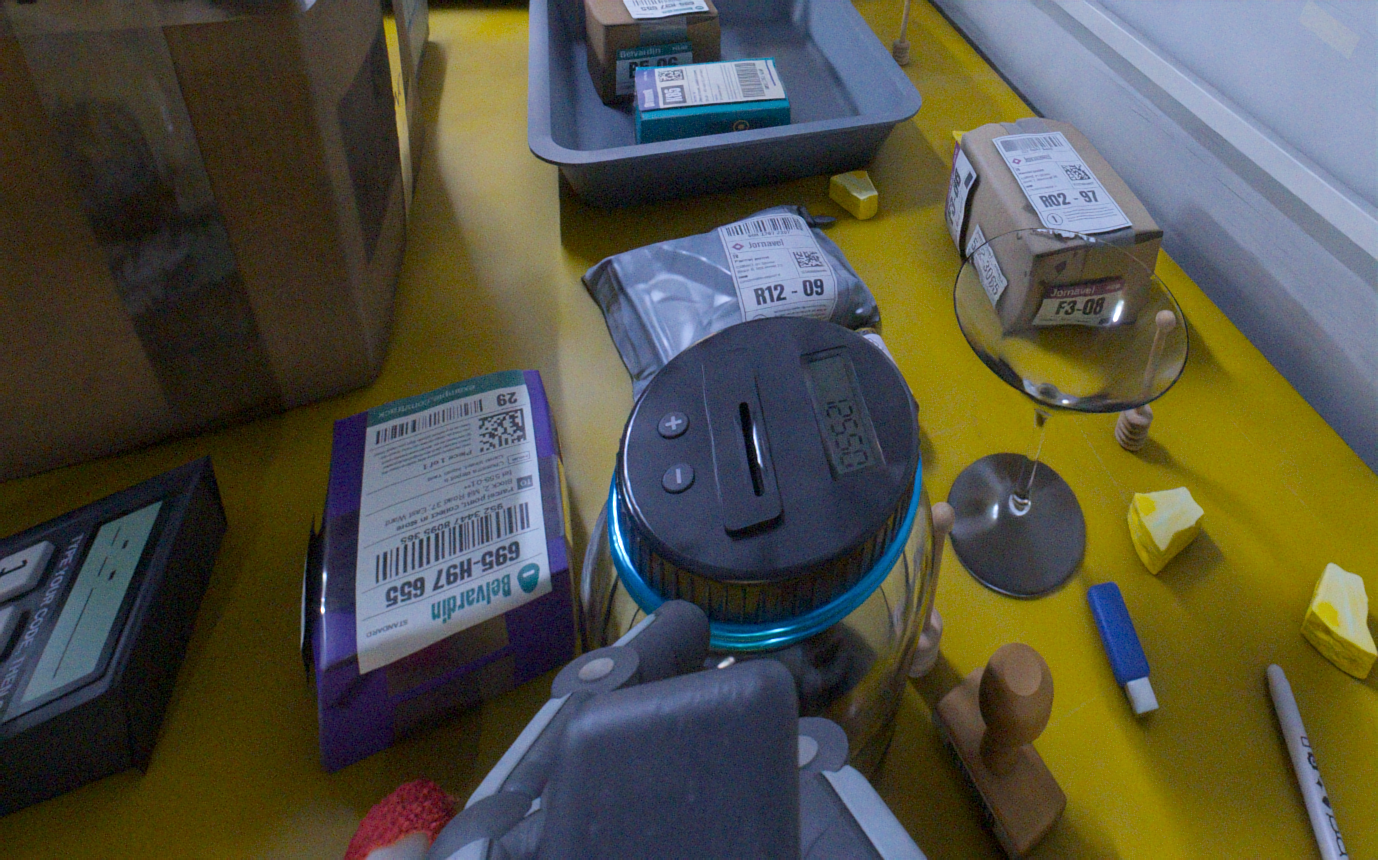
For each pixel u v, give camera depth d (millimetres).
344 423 388
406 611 319
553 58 727
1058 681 392
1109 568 446
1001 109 889
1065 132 680
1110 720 381
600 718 59
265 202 400
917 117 847
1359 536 487
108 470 413
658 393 280
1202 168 691
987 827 339
